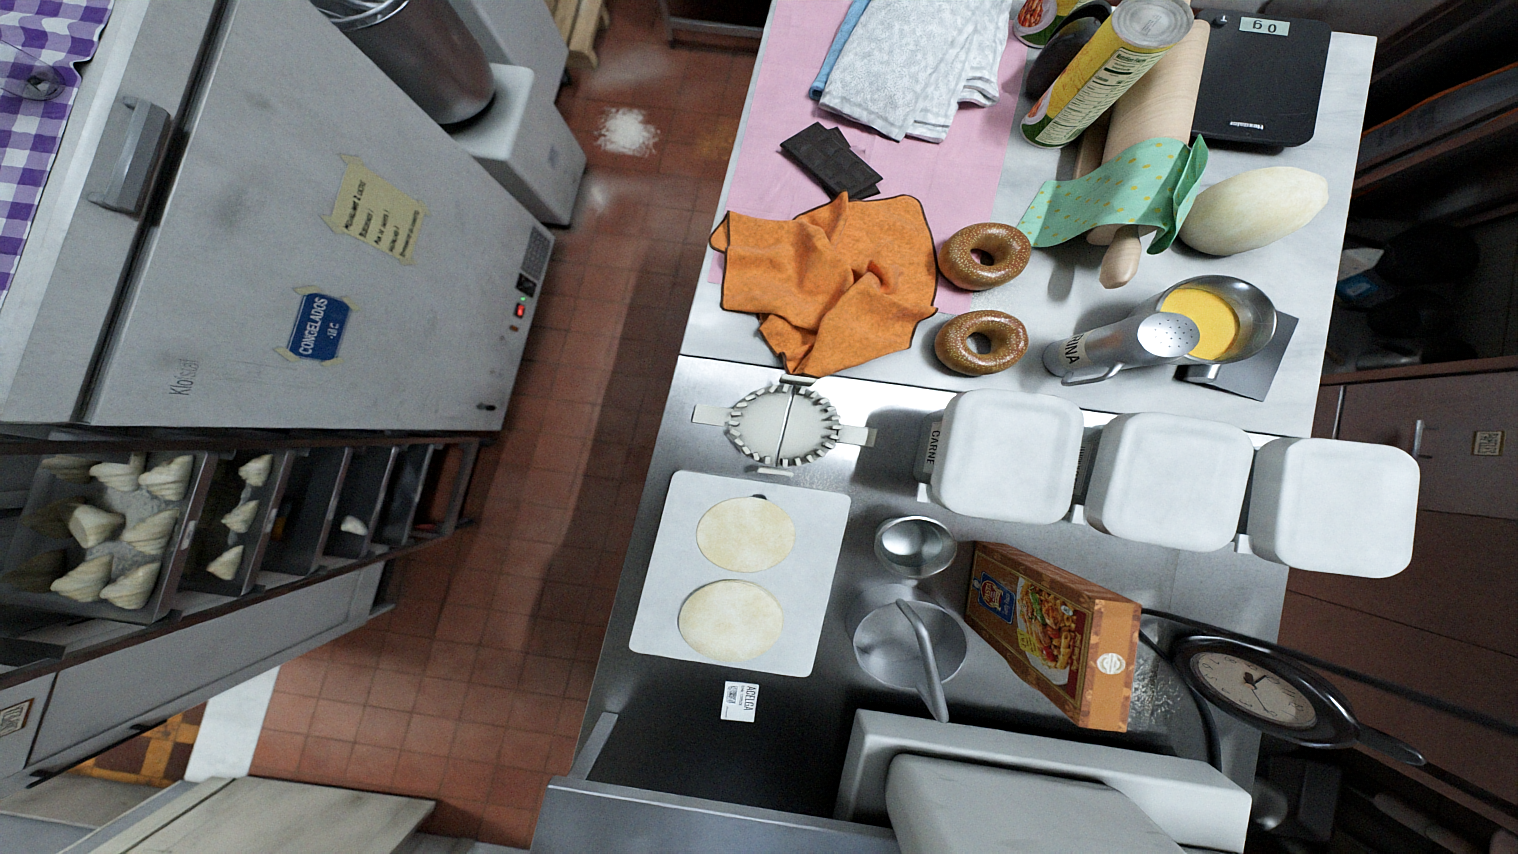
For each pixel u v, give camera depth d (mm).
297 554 792
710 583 350
